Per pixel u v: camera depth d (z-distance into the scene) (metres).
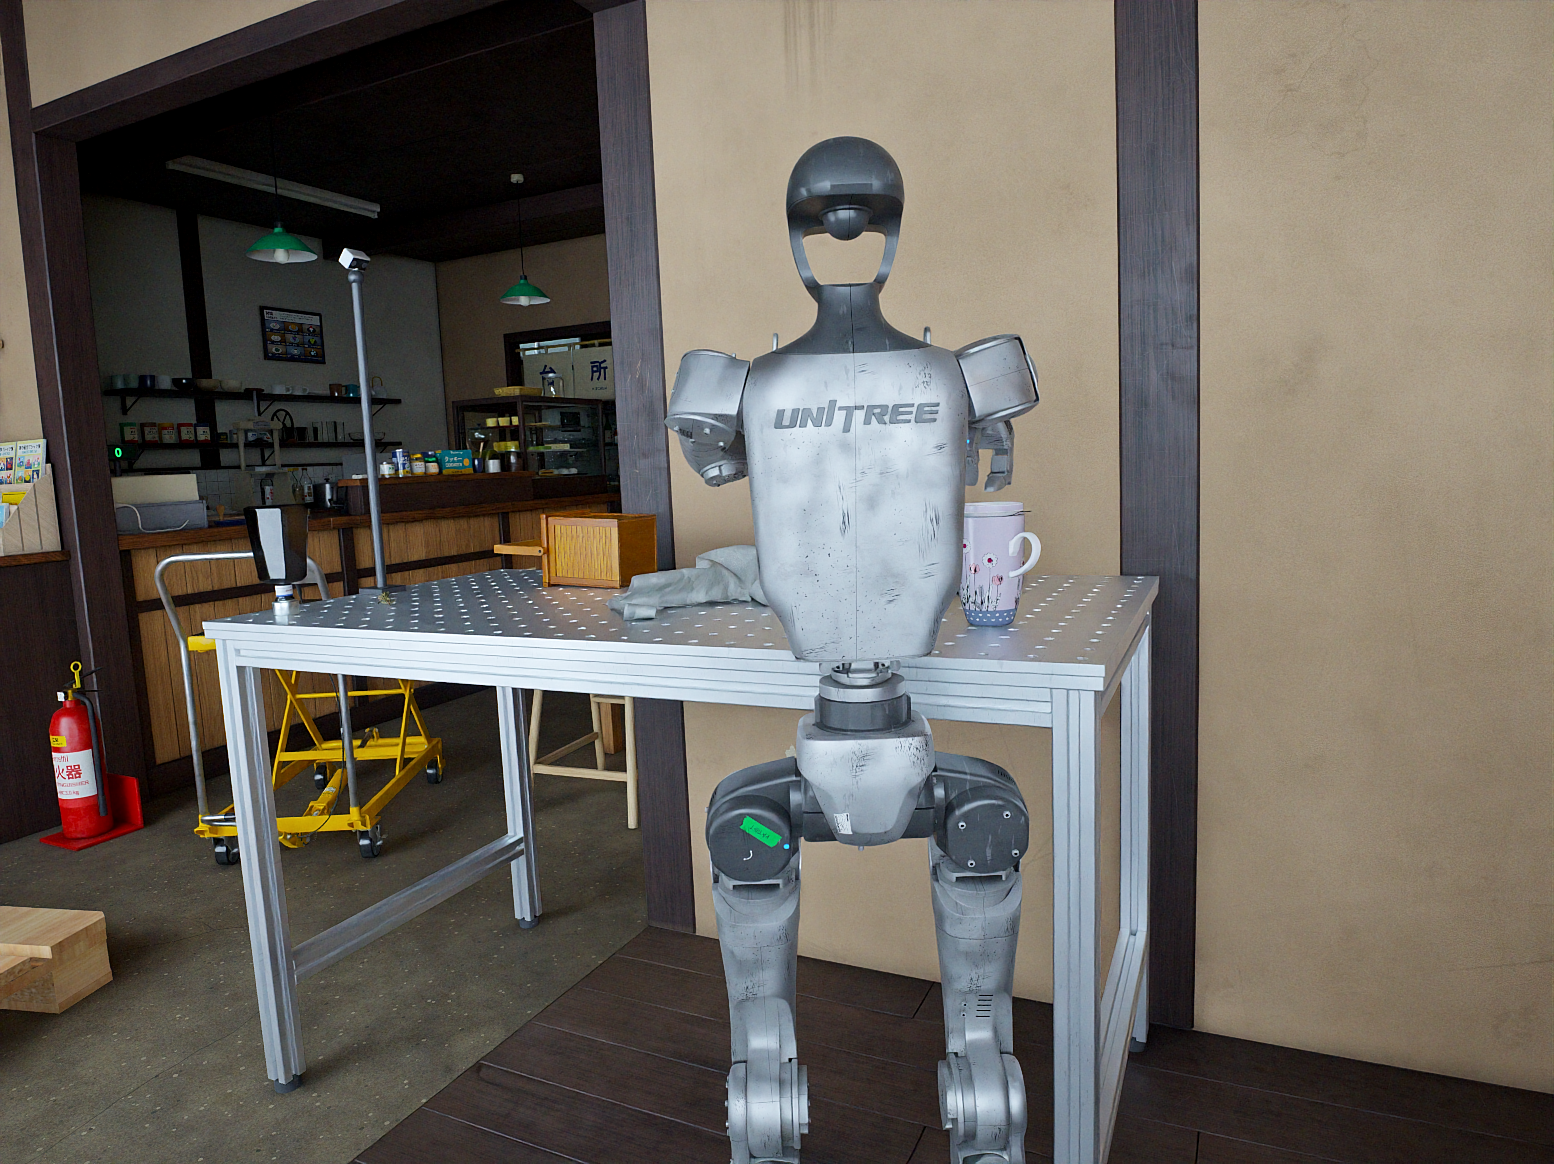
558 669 1.274
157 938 2.227
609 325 6.693
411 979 2.010
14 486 2.987
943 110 1.712
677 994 1.917
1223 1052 1.649
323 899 2.411
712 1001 1.886
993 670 1.020
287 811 3.067
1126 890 1.637
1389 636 1.515
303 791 3.260
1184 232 1.566
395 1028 1.830
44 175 2.887
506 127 4.481
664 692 1.209
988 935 1.002
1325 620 1.551
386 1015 1.876
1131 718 1.601
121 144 4.241
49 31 2.773
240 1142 1.519
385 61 3.537
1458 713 1.486
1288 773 1.602
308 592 3.813
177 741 3.342
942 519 0.895
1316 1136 1.432
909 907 1.927
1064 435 1.692
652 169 1.971
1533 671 1.437
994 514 1.178
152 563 3.259
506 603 1.616
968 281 1.730
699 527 2.028
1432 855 1.524
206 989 1.993
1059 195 1.647
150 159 4.254
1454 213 1.412
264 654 1.531
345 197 5.421
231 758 1.583
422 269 7.187
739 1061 1.059
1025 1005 1.824
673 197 1.962
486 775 3.359
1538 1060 1.492
